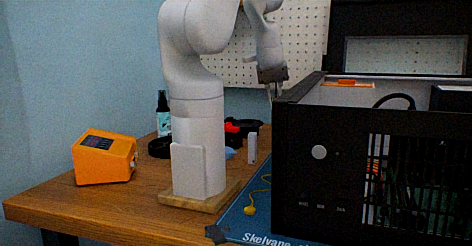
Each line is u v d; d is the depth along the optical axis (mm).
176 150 558
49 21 706
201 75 545
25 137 674
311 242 470
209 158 559
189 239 484
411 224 444
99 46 844
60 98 745
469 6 852
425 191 549
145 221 532
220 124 564
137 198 608
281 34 1034
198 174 554
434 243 416
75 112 788
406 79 745
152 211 563
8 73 632
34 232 708
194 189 564
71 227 557
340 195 442
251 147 751
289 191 465
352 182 432
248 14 869
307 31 1006
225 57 1113
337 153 428
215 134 557
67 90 762
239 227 509
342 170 432
